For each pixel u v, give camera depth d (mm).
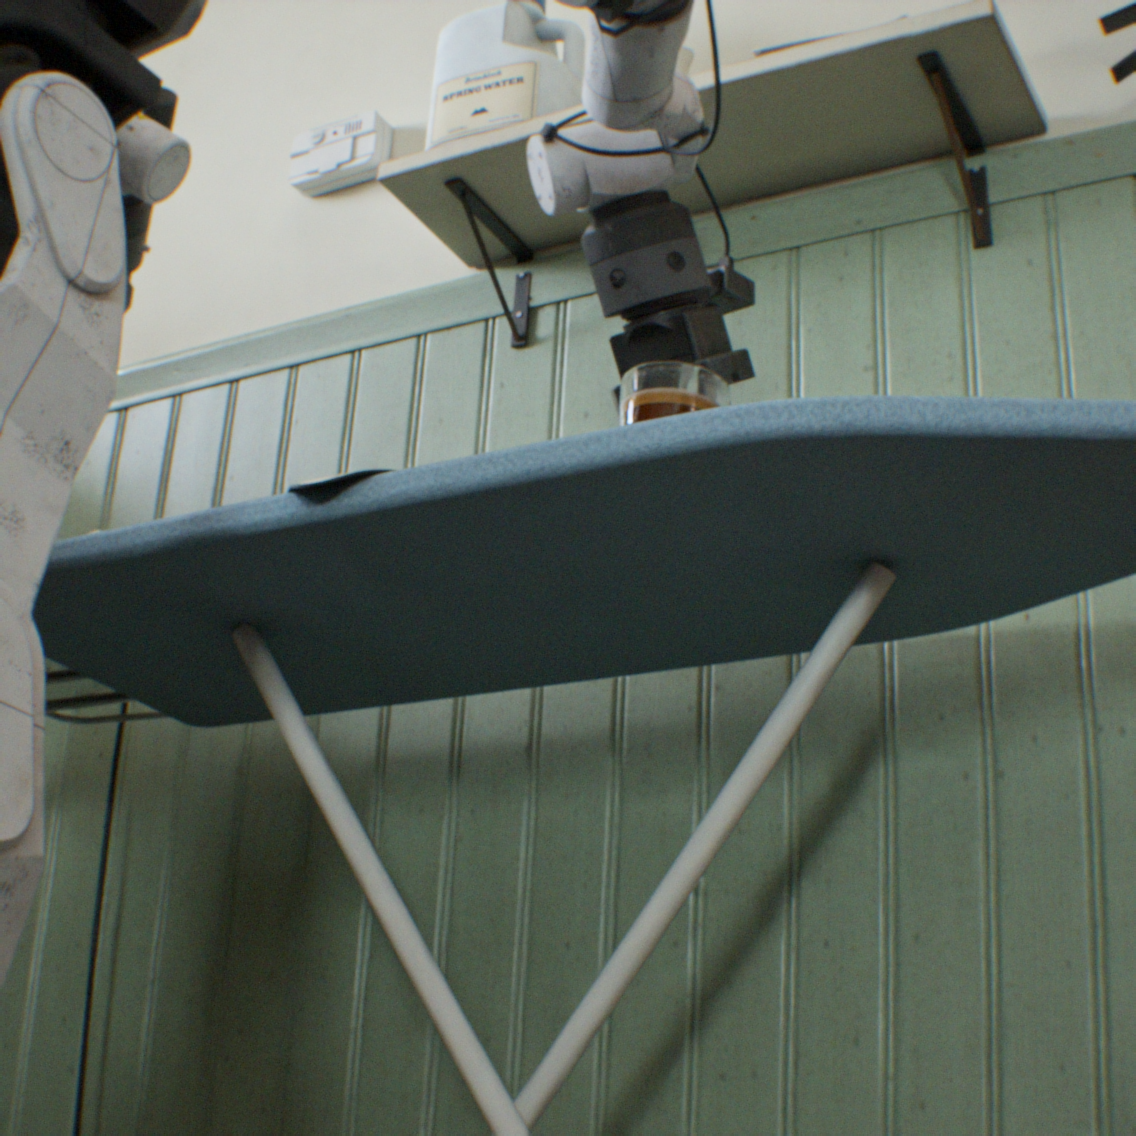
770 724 1259
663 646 1452
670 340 1365
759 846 1464
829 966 1395
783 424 1103
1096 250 1519
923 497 1170
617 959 1246
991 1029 1313
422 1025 1552
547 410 1745
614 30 1164
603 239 1357
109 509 2002
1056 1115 1264
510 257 1841
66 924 1797
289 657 1525
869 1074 1345
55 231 1032
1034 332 1519
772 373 1635
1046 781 1366
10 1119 1737
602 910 1511
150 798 1805
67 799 1862
